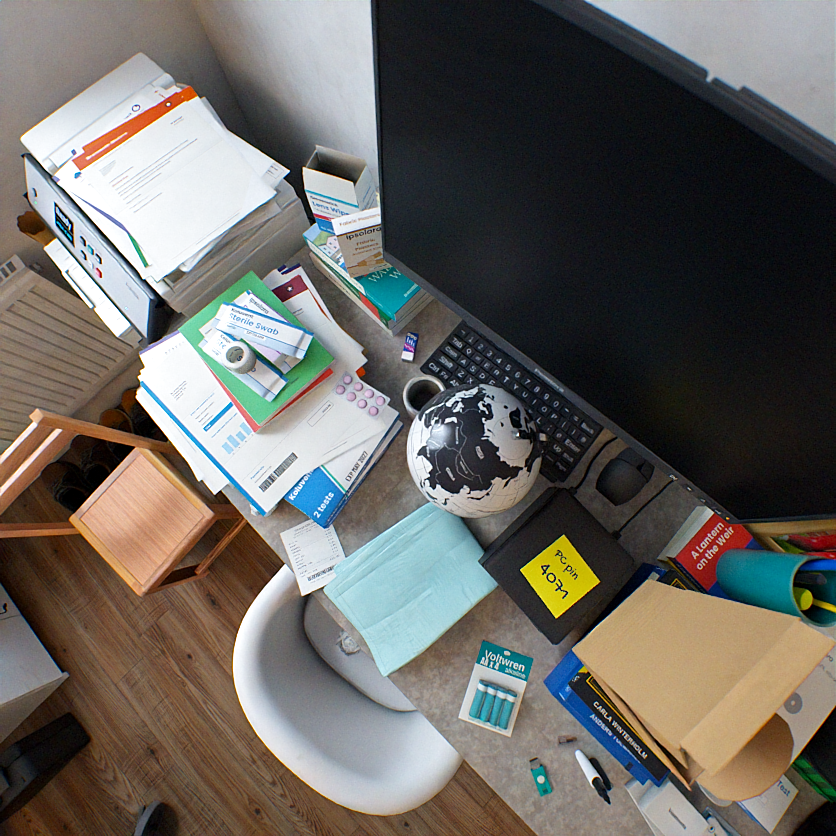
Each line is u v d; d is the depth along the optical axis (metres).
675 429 0.388
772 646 0.281
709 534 0.554
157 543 1.019
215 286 0.669
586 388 0.438
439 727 0.546
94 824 1.139
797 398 0.273
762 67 0.258
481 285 0.423
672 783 0.528
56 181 0.602
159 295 0.633
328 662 0.828
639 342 0.336
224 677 1.235
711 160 0.204
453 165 0.324
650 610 0.451
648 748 0.472
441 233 0.401
